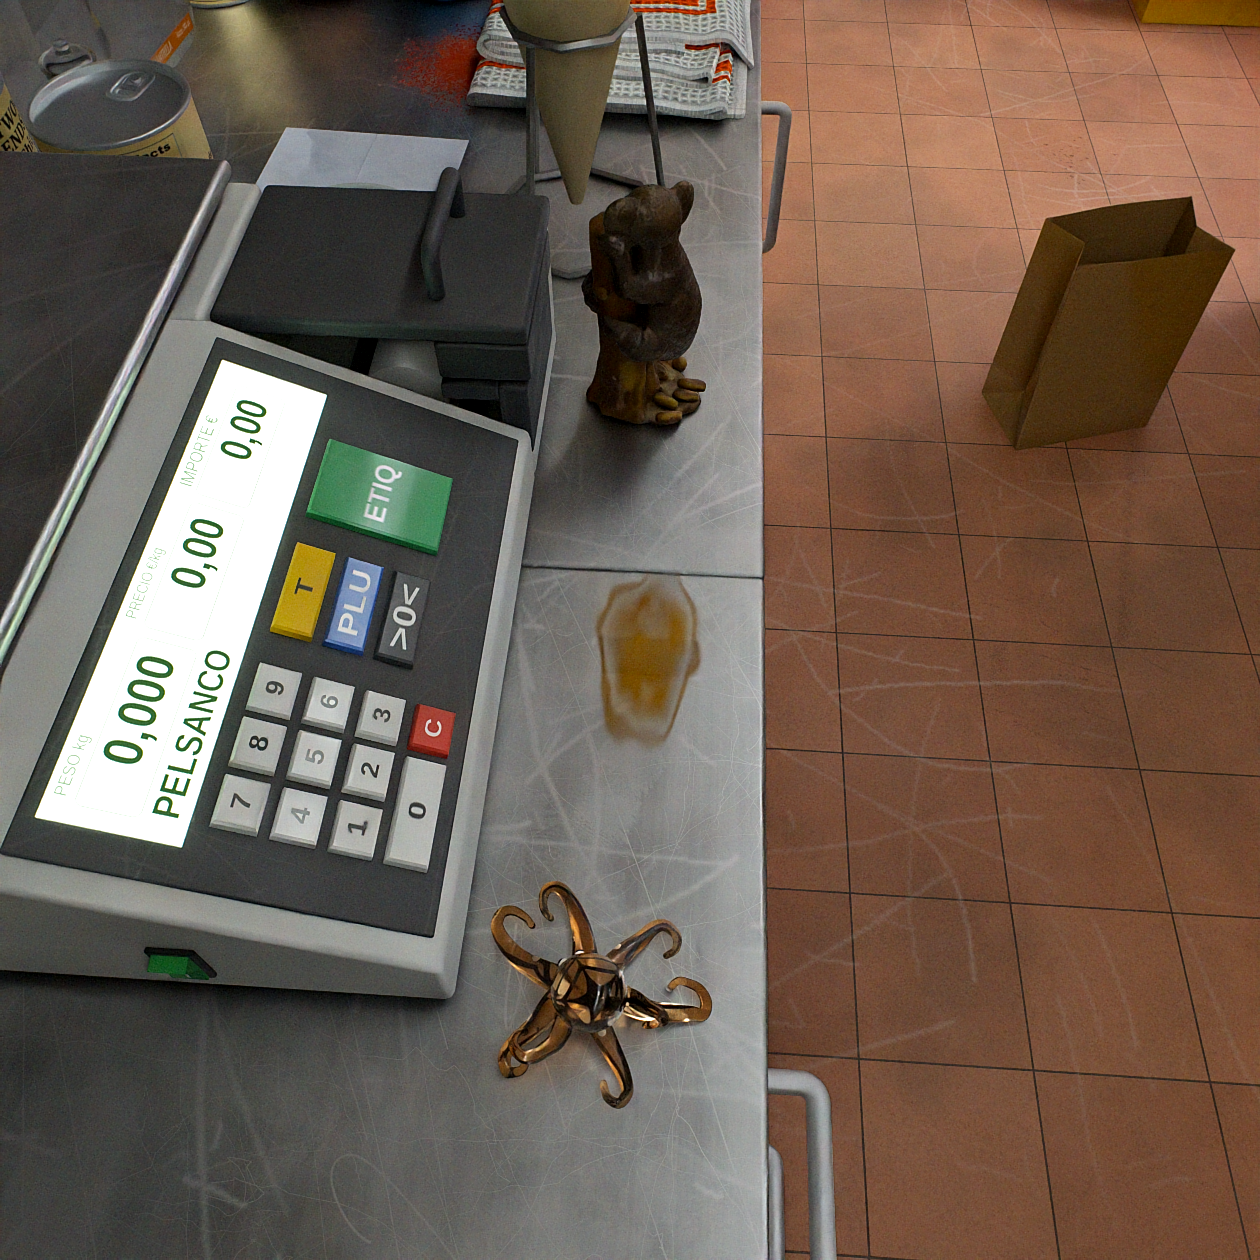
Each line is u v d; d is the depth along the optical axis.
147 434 0.429
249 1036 0.395
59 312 0.437
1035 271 1.646
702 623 0.499
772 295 2.024
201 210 0.478
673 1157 0.372
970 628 1.594
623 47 0.752
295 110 0.744
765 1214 0.363
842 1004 1.284
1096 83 2.447
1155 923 1.341
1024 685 1.538
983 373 1.904
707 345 0.608
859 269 2.068
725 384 0.590
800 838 1.405
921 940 1.328
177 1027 0.396
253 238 0.501
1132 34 2.571
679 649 0.491
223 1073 0.387
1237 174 2.247
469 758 0.411
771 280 2.049
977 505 1.730
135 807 0.351
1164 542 1.687
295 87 0.760
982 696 1.527
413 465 0.469
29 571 0.364
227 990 0.404
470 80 0.765
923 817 1.422
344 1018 0.398
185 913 0.343
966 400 1.866
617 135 0.727
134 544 0.398
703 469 0.554
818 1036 1.264
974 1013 1.279
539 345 0.527
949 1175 1.180
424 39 0.798
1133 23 2.601
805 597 1.625
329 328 0.472
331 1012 0.400
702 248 0.658
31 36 0.794
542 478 0.551
